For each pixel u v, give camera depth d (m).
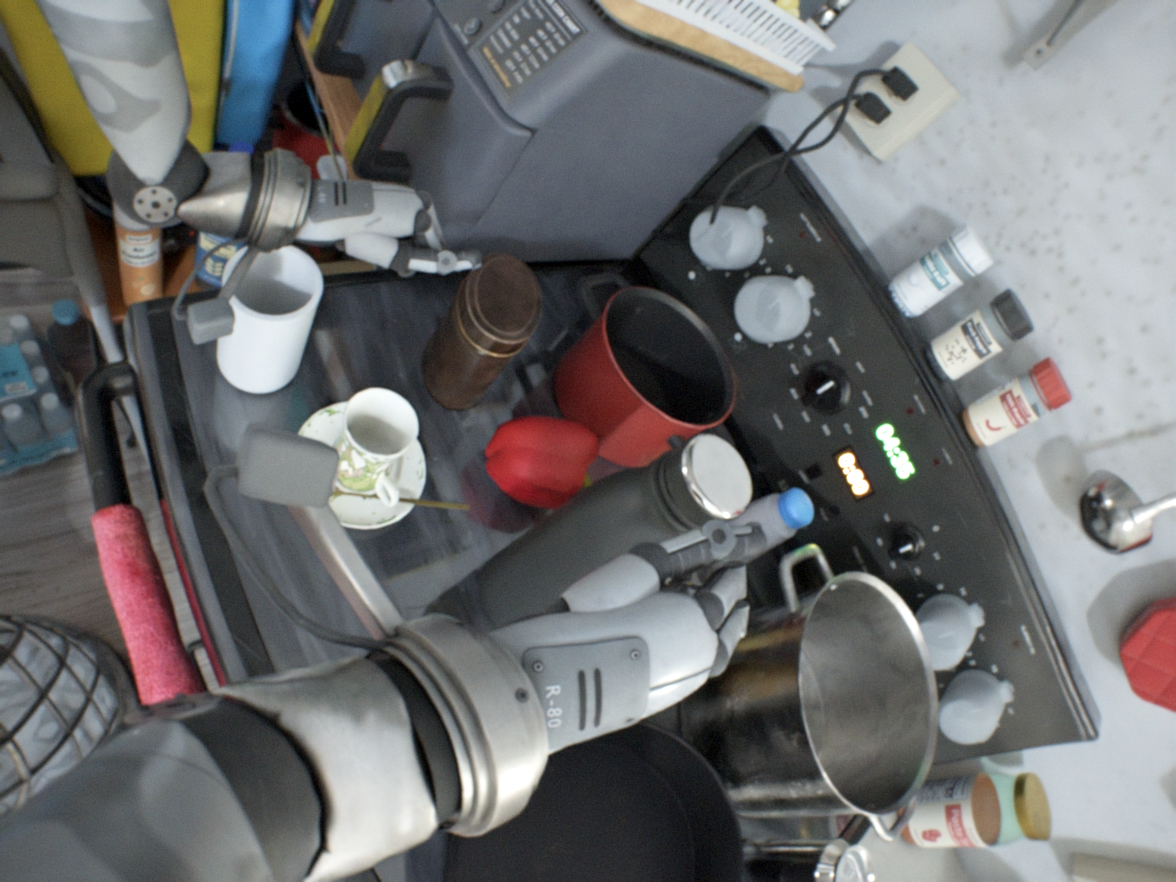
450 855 0.329
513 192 0.510
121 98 0.215
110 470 0.401
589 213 0.598
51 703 0.562
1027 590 0.495
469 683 0.143
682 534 0.225
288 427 0.448
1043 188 0.458
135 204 0.256
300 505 0.149
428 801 0.132
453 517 0.496
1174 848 0.482
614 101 0.450
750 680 0.466
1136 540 0.412
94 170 0.624
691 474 0.303
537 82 0.418
